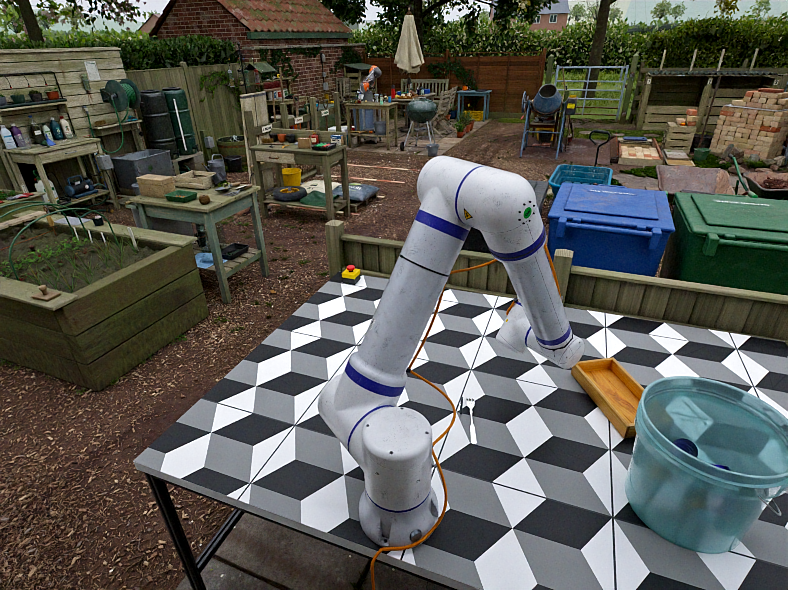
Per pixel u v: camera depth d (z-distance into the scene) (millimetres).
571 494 1181
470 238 2566
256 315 3503
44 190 5233
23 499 2107
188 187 3681
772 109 6855
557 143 8317
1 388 2802
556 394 1513
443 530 1102
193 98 7471
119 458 2310
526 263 1025
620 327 1852
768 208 2308
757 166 6931
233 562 1826
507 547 1062
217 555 1855
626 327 1851
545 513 1135
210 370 2922
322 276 4043
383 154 8336
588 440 1338
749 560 1024
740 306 1829
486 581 996
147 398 2702
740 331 1869
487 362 1670
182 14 9220
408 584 1739
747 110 7166
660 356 1679
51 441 2423
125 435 2446
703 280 2208
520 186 906
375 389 1082
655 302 1951
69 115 5596
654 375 1587
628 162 7301
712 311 1877
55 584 1777
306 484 1225
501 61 11180
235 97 8359
